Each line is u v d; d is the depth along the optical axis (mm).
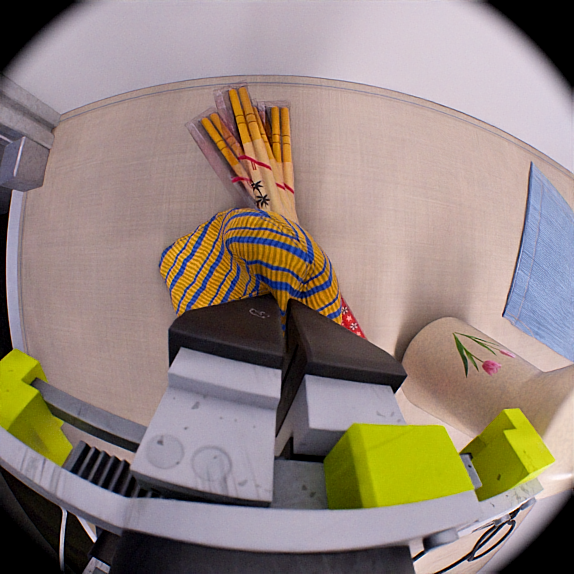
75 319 160
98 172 150
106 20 67
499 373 86
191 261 146
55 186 150
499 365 89
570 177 155
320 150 153
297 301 107
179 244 144
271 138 147
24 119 103
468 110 144
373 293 162
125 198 153
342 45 110
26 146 117
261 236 102
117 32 80
